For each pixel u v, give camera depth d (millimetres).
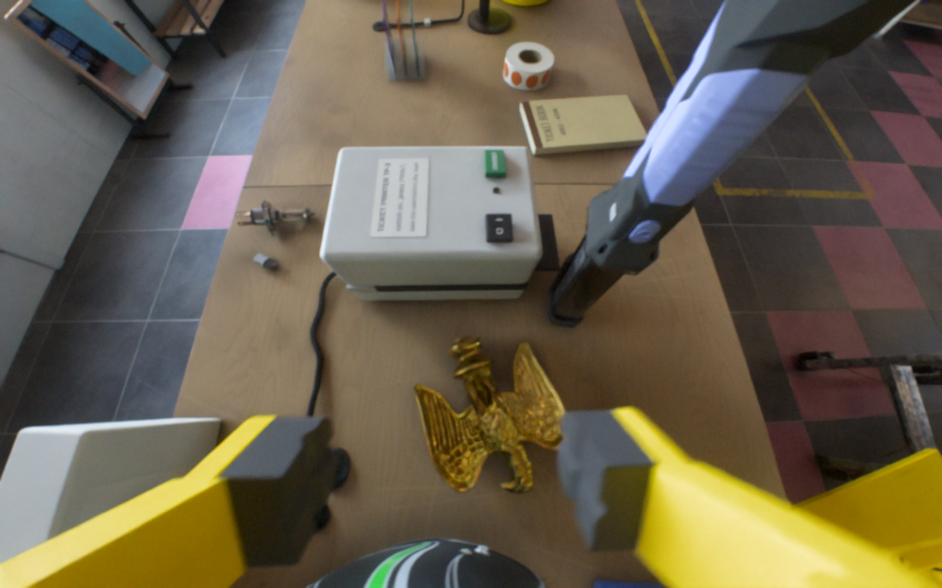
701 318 363
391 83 504
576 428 55
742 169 1676
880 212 1593
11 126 1210
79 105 1463
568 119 460
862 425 1191
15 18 1122
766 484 299
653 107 494
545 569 273
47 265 1352
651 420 320
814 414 1206
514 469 261
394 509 289
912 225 1568
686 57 2039
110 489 205
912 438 912
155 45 1854
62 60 1282
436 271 275
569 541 281
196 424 281
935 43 2283
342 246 250
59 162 1390
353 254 249
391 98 491
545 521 287
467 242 253
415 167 281
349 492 293
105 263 1409
